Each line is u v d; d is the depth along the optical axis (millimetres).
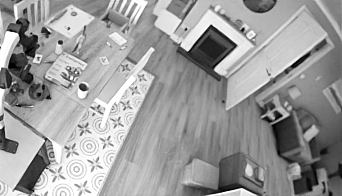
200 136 2514
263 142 3212
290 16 2334
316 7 2014
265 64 2620
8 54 657
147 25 3324
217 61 3371
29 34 1169
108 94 1632
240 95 2874
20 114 924
